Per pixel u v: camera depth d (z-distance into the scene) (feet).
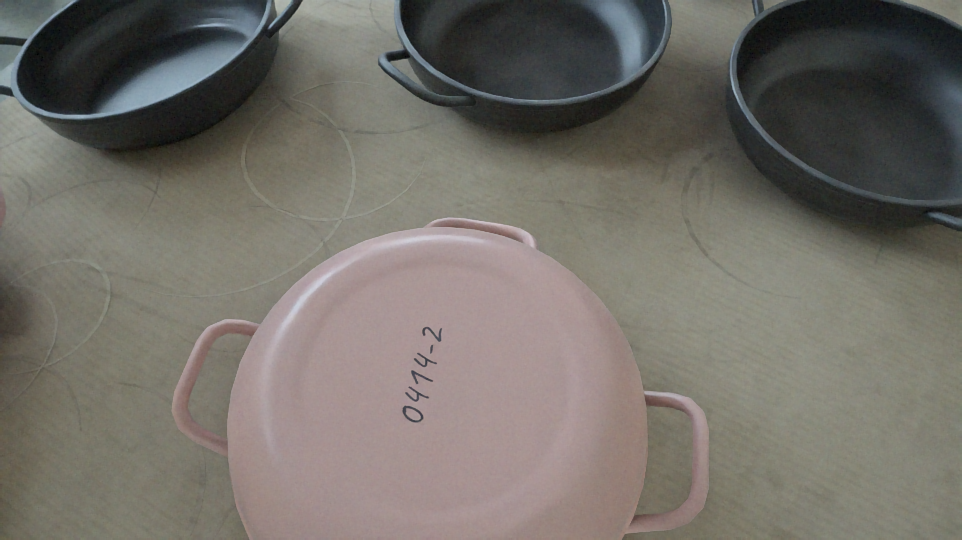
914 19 2.269
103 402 1.746
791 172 1.939
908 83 2.334
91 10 2.540
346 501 1.201
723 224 2.057
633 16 2.418
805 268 1.981
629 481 1.297
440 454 1.250
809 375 1.810
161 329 1.854
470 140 2.216
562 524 1.205
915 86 2.324
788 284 1.953
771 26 2.285
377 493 1.212
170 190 2.132
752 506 1.634
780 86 2.341
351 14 2.570
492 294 1.423
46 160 2.320
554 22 2.494
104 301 1.901
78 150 2.326
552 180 2.135
